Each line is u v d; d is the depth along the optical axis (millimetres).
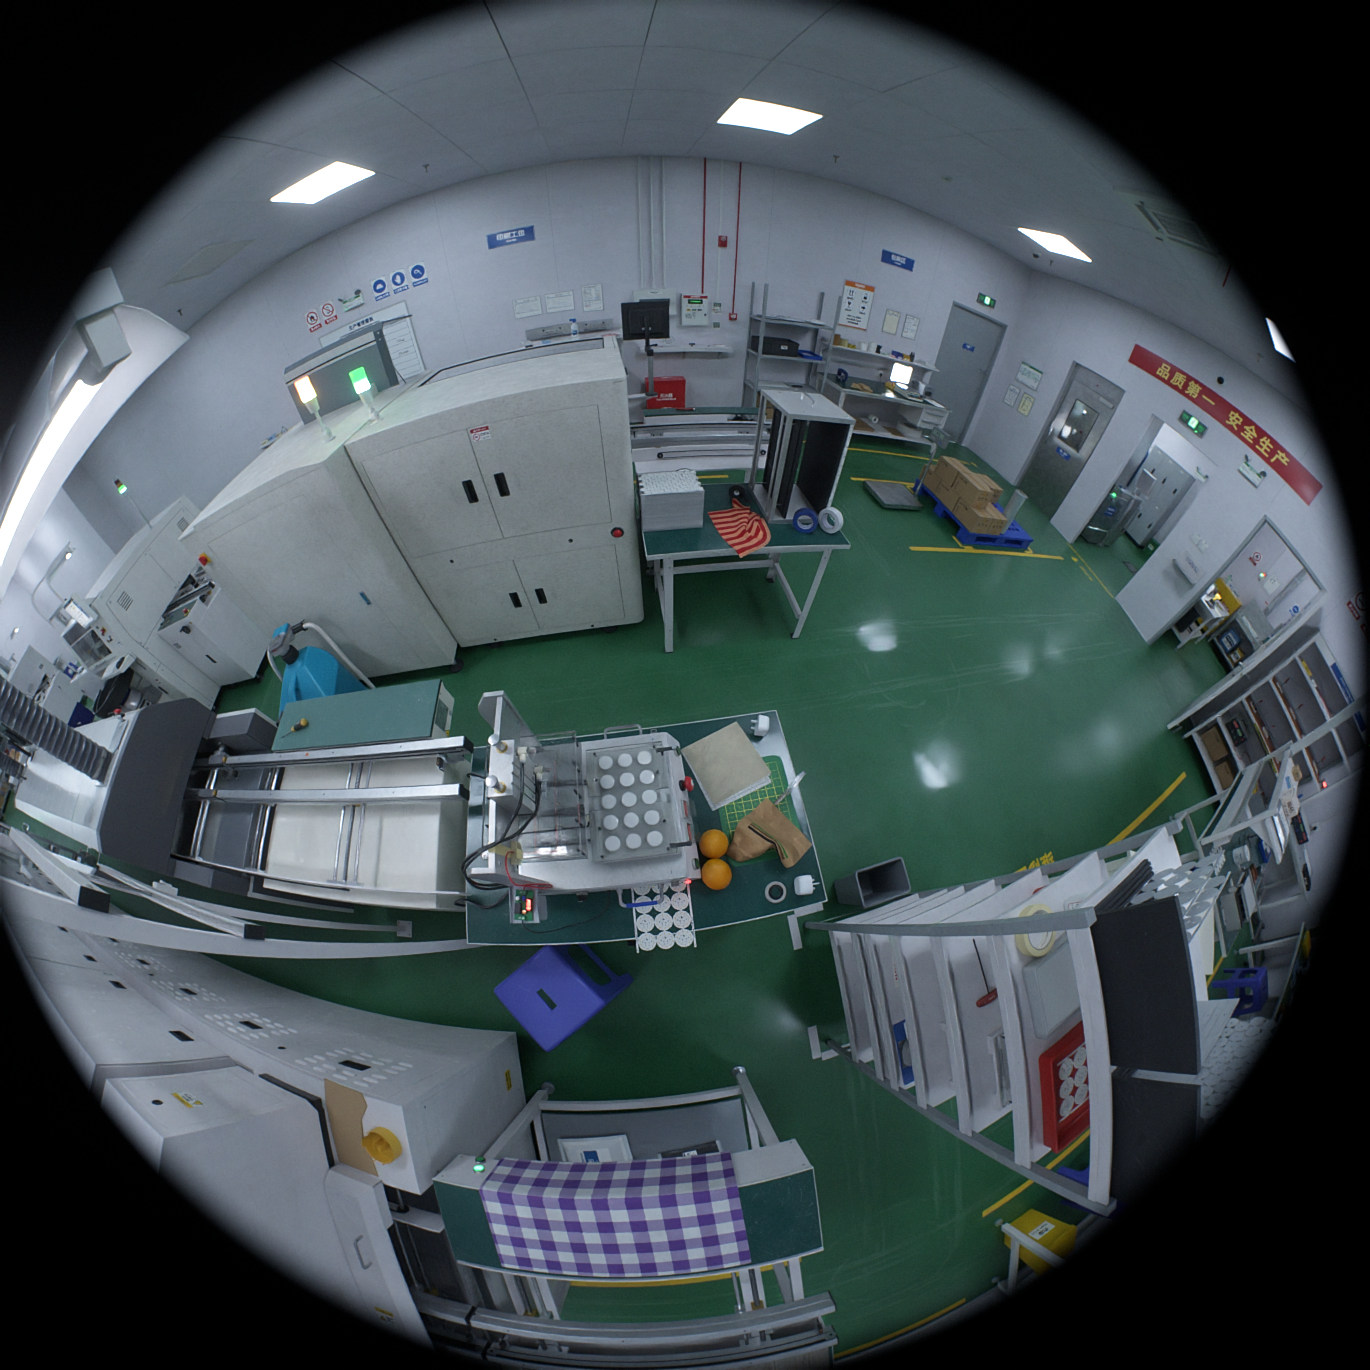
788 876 930
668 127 1073
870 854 1608
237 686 2182
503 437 1240
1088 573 2953
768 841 908
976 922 527
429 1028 1041
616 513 1636
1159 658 2253
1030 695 2057
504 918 868
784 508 1706
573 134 1081
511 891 741
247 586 1257
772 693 2108
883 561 2760
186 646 1606
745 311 3170
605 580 1968
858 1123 895
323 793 904
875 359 3613
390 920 1414
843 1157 800
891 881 1373
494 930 848
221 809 945
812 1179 388
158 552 1343
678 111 851
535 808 669
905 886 1277
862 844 1638
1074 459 2874
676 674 2184
